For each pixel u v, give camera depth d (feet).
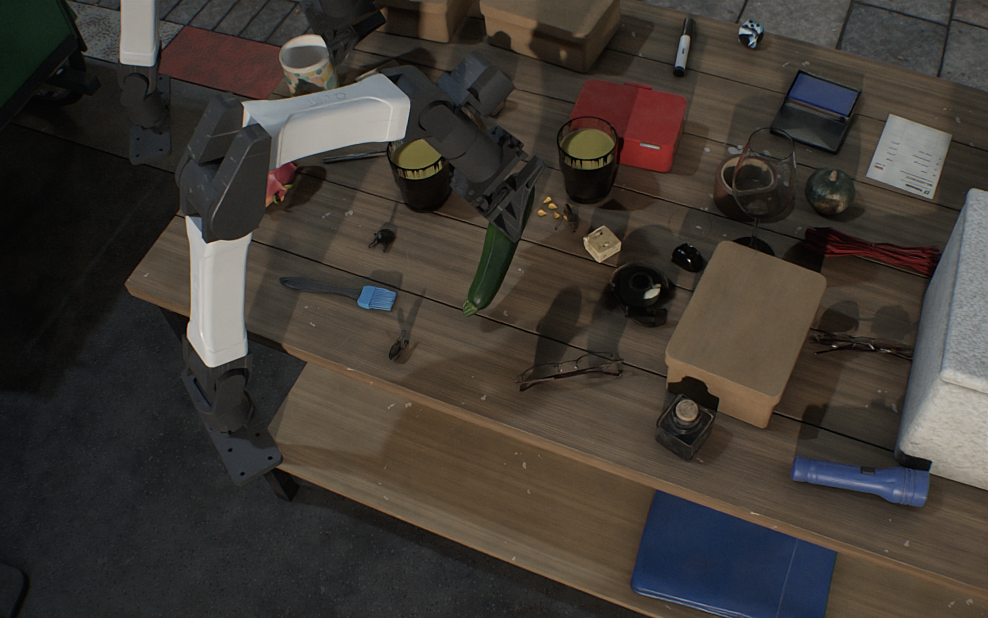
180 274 4.737
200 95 9.245
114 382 7.472
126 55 4.861
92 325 7.798
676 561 5.628
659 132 4.764
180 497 6.884
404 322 4.485
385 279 4.629
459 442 6.260
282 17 9.834
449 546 6.556
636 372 4.254
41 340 7.751
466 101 3.792
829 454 3.968
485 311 4.487
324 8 4.881
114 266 8.130
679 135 4.885
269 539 6.664
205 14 9.978
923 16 9.237
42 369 7.589
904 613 5.415
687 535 5.708
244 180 3.238
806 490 3.888
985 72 8.750
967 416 3.469
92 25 10.046
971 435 3.551
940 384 3.405
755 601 5.449
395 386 4.312
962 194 4.682
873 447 3.969
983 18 9.184
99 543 6.714
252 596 6.438
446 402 4.237
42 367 7.600
